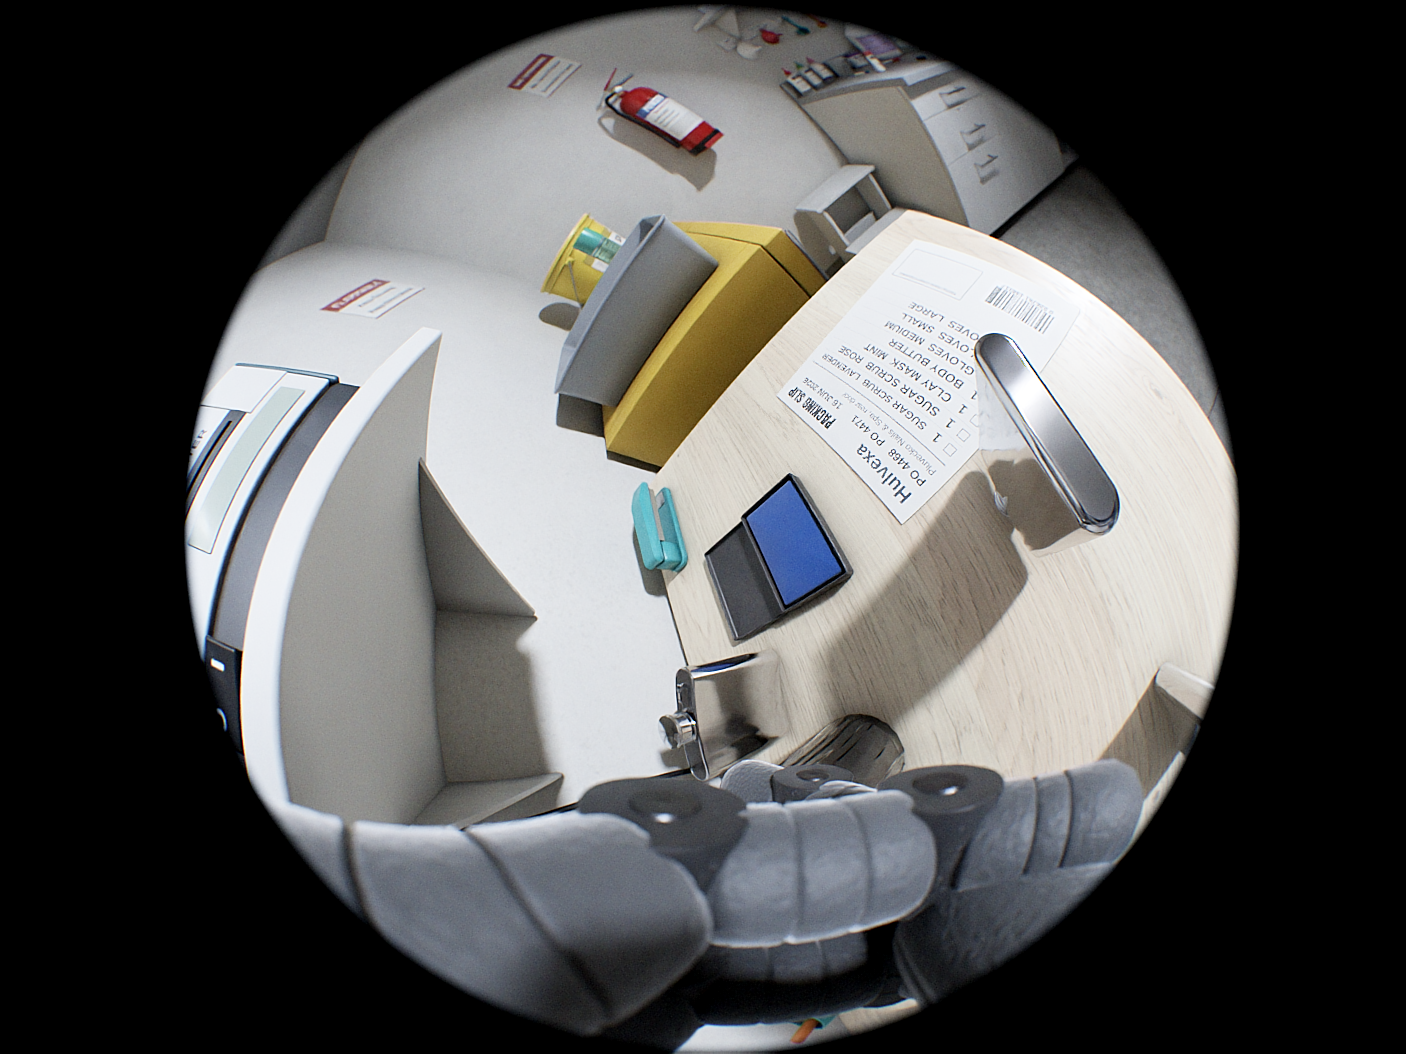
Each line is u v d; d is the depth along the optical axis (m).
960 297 0.161
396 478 0.078
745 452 0.341
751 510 0.305
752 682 0.233
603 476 0.500
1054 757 0.074
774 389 0.320
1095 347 0.072
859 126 0.331
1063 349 0.098
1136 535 0.061
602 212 0.704
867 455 0.232
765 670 0.248
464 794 0.101
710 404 0.504
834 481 0.254
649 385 0.436
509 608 0.256
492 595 0.227
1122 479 0.071
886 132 0.294
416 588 0.131
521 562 0.315
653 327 0.407
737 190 0.739
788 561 0.262
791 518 0.267
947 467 0.180
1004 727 0.114
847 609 0.228
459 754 0.155
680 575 0.396
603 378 0.451
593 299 0.490
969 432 0.167
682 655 0.388
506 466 0.372
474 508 0.305
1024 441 0.068
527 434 0.433
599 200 0.655
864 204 0.804
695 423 0.530
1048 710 0.093
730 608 0.319
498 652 0.240
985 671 0.138
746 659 0.240
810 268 0.327
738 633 0.305
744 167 0.643
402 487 0.088
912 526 0.198
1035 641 0.115
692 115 0.354
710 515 0.369
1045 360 0.112
